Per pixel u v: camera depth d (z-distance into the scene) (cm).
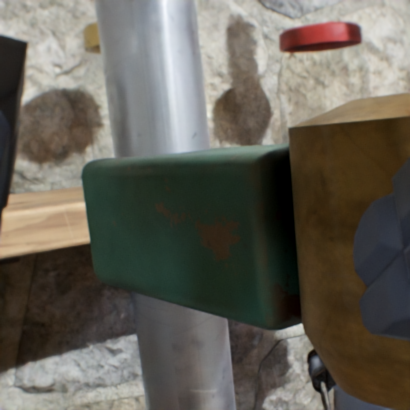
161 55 18.8
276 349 69.9
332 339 12.2
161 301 20.3
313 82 68.4
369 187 10.9
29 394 54.9
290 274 14.4
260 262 14.2
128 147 19.6
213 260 15.6
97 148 55.5
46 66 52.0
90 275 56.3
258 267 14.3
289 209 14.1
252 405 69.2
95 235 20.7
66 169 54.2
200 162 15.4
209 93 61.2
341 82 70.7
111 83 19.4
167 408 21.1
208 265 15.8
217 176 14.8
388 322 7.6
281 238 14.1
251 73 63.6
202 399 21.0
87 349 56.9
